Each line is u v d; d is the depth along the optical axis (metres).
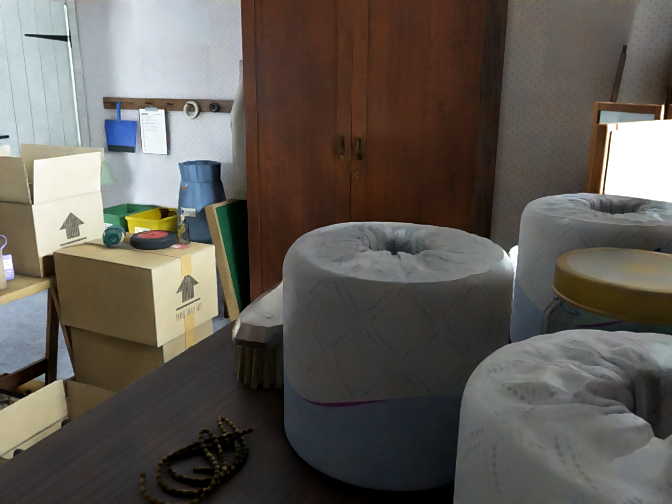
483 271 0.270
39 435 1.970
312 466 0.296
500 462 0.140
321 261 0.280
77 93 4.323
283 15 2.938
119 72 4.147
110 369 2.016
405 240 0.325
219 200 3.752
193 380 0.388
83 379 2.076
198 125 3.994
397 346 0.260
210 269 2.070
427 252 0.288
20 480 0.290
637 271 0.252
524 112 3.161
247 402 0.362
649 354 0.185
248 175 3.229
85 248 2.022
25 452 0.312
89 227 2.213
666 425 0.177
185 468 0.300
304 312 0.279
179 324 1.957
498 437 0.145
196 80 3.916
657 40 2.847
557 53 3.031
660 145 0.787
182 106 3.986
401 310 0.256
